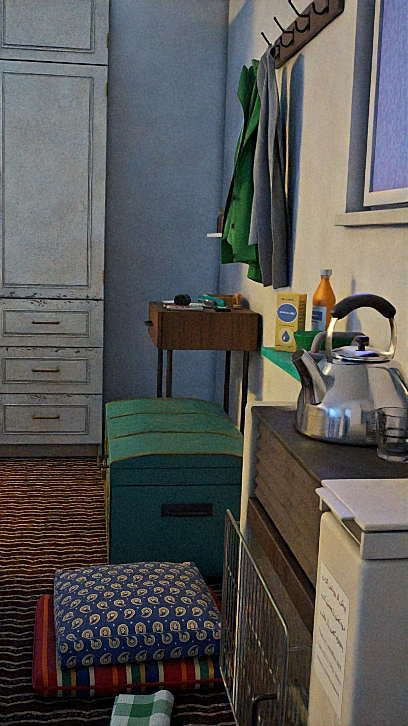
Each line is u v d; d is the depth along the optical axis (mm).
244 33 3487
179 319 3002
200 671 1738
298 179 2545
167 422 2603
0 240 3337
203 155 4008
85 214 3366
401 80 1823
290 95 2657
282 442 1175
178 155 3991
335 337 1738
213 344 3038
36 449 3561
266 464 1347
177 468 2226
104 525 2745
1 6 3179
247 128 2746
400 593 835
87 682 1690
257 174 2615
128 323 4098
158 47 3888
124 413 2756
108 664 1728
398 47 1841
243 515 1457
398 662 849
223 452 2253
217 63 3941
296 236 2564
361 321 1937
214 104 3973
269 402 1445
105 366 4118
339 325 2109
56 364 3456
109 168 3953
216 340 3037
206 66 3936
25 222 3336
